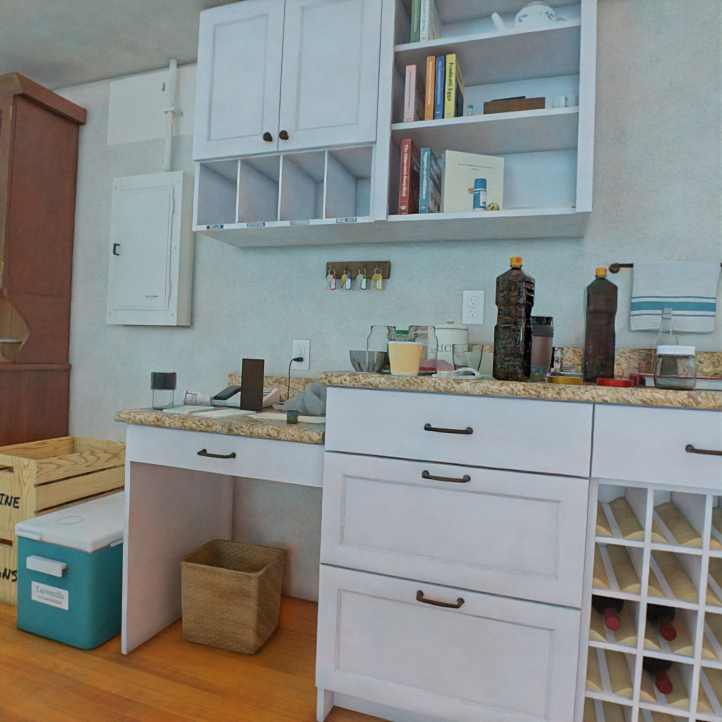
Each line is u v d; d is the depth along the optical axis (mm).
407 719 1348
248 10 1764
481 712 1192
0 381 2116
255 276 2115
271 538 2086
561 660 1136
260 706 1397
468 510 1212
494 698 1189
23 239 2196
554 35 1503
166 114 2269
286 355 2067
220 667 1565
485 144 1709
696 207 1602
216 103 1811
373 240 1900
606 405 1110
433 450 1233
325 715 1362
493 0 1714
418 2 1626
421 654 1246
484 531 1200
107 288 2371
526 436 1164
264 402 1824
